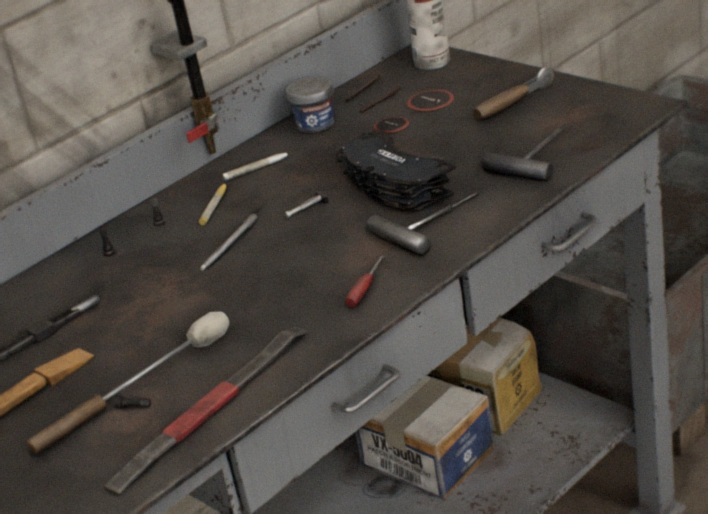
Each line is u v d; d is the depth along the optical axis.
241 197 2.255
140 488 1.686
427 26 2.503
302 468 1.898
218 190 2.263
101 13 2.195
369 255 2.050
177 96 2.352
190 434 1.760
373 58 2.593
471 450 2.602
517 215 2.081
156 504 1.738
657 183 2.380
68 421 1.787
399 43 2.633
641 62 3.343
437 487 2.567
